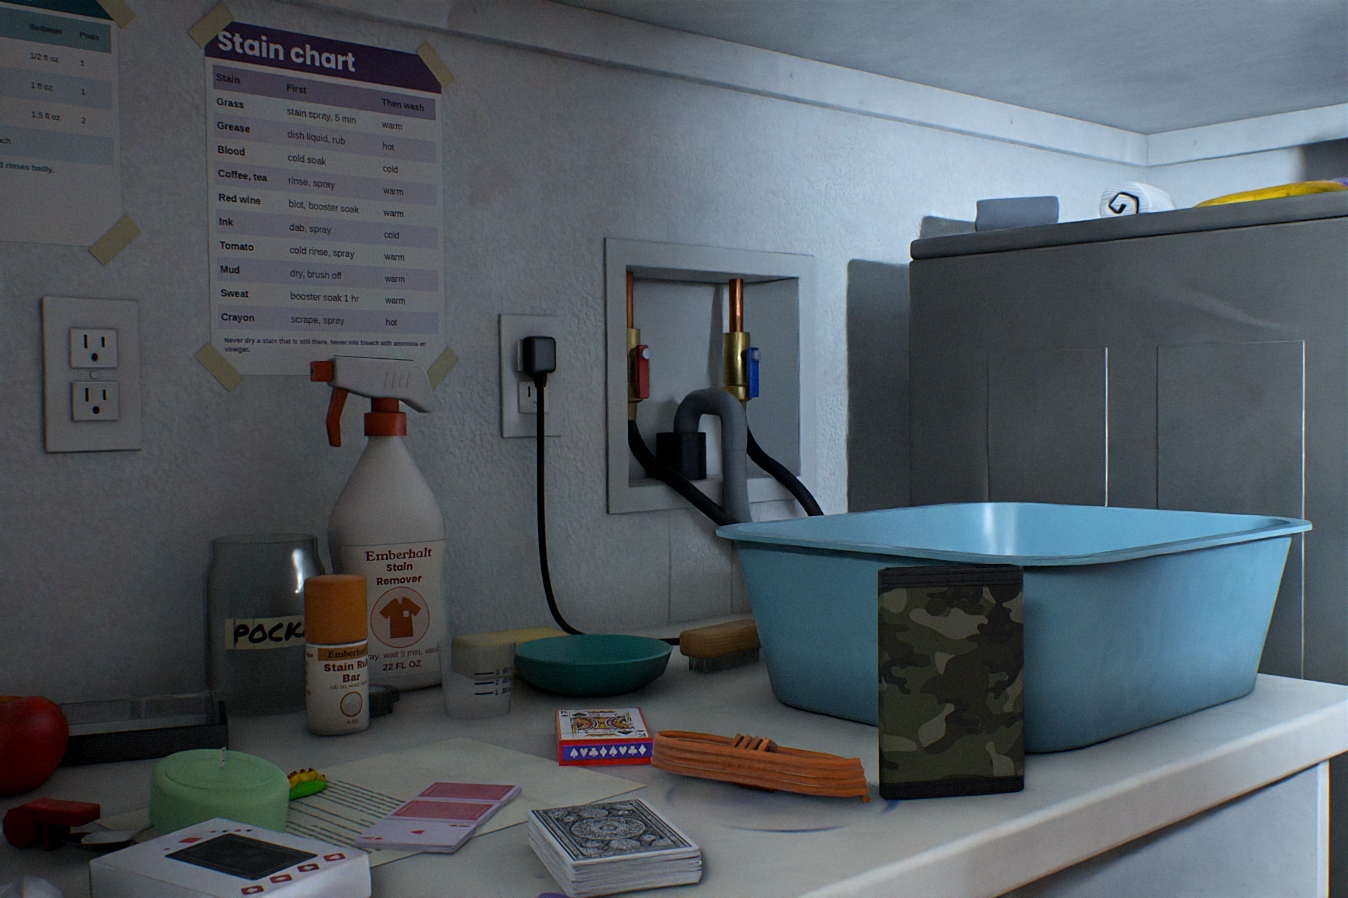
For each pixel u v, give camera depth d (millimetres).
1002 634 797
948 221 1721
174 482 1080
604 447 1364
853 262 1604
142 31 1058
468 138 1253
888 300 1647
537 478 1293
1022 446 1350
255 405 1123
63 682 1028
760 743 809
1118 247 1269
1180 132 1955
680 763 820
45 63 1011
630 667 1055
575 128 1334
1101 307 1284
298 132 1143
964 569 792
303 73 1145
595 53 1325
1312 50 1511
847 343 1600
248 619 1013
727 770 803
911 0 1303
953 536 1243
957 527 1249
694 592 1448
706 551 1458
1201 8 1340
